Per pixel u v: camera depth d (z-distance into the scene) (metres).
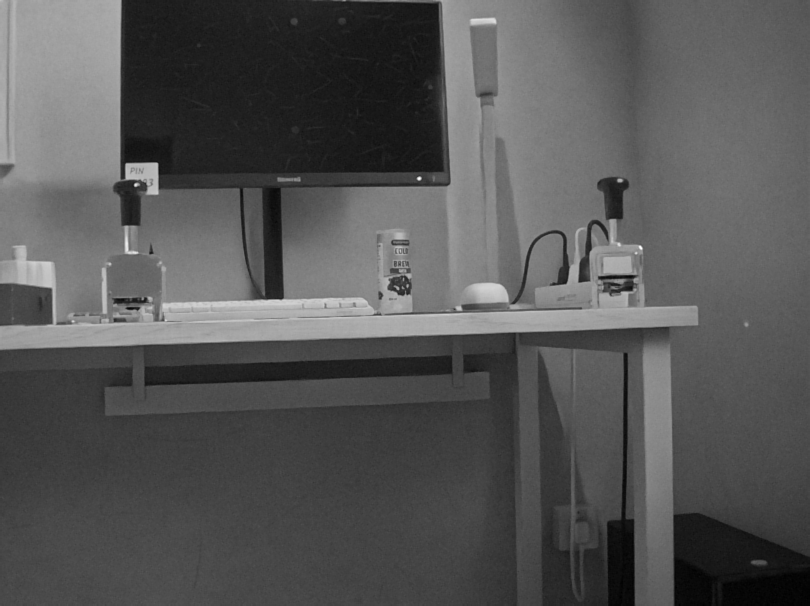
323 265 1.783
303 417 1.772
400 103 1.555
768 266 1.436
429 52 1.570
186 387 1.603
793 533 1.378
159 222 1.730
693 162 1.668
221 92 1.504
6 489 1.672
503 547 1.836
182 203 1.738
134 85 1.480
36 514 1.681
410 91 1.559
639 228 1.898
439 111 1.566
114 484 1.707
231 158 1.500
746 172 1.490
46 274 1.269
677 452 1.764
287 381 1.633
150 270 1.115
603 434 1.877
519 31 1.860
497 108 1.849
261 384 1.625
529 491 1.733
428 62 1.568
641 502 1.203
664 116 1.775
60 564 1.687
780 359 1.410
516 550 1.765
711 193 1.608
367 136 1.541
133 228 1.113
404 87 1.558
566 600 1.858
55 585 1.684
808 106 1.311
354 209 1.795
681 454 1.748
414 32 1.568
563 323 1.132
